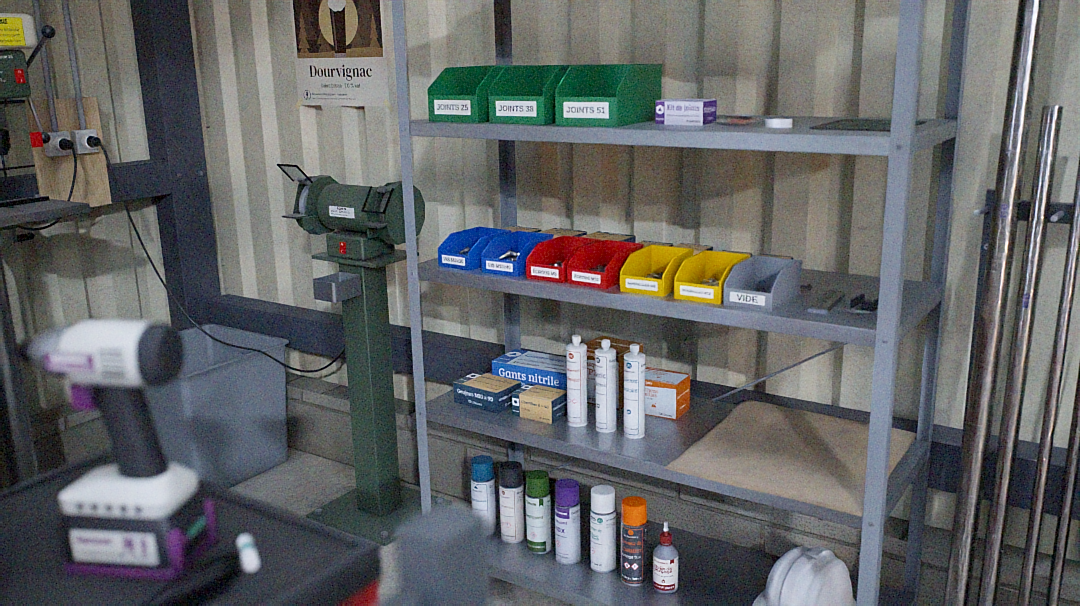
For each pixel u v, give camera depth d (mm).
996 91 2104
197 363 3572
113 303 3492
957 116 2014
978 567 2248
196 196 3585
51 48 3219
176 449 3160
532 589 2454
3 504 1080
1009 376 1980
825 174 2384
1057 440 2200
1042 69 2065
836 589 2198
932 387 2204
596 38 2615
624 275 2119
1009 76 1934
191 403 3072
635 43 2554
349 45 3117
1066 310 1918
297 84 3290
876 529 1894
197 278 3635
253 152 3495
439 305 3159
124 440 906
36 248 3264
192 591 862
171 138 3466
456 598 645
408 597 636
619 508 2794
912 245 2314
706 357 2651
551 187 2835
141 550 910
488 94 2201
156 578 916
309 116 3328
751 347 2612
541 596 2584
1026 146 1930
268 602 870
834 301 1964
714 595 2354
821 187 2390
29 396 3269
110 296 3484
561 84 2113
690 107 2049
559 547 2506
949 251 2232
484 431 2421
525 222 2888
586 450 2254
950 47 2021
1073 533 2259
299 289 3527
